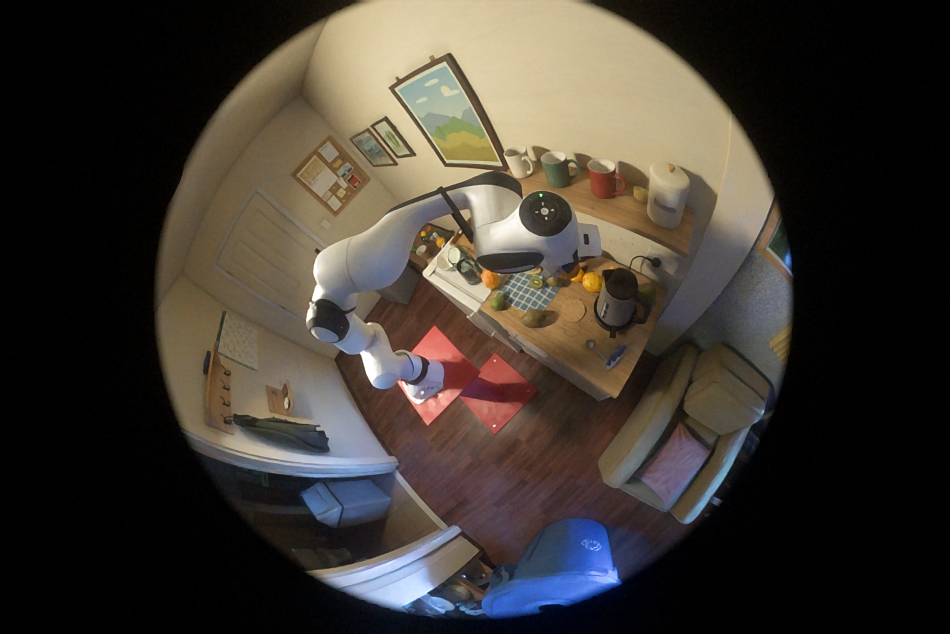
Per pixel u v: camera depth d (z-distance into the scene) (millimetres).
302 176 1490
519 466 1362
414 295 2554
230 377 879
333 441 1379
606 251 908
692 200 379
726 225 304
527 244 318
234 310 1415
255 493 1148
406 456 1728
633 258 739
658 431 678
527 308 976
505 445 1484
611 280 648
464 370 954
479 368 1863
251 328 1540
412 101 745
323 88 836
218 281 1177
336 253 358
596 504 966
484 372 1816
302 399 1507
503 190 349
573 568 366
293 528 1143
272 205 1400
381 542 1269
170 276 466
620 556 543
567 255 379
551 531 871
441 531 1167
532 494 1208
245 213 1206
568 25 175
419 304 2460
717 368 503
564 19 160
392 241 365
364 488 1495
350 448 1458
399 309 2562
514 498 1238
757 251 228
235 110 303
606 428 1239
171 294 509
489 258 355
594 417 1317
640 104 281
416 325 2349
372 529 1387
